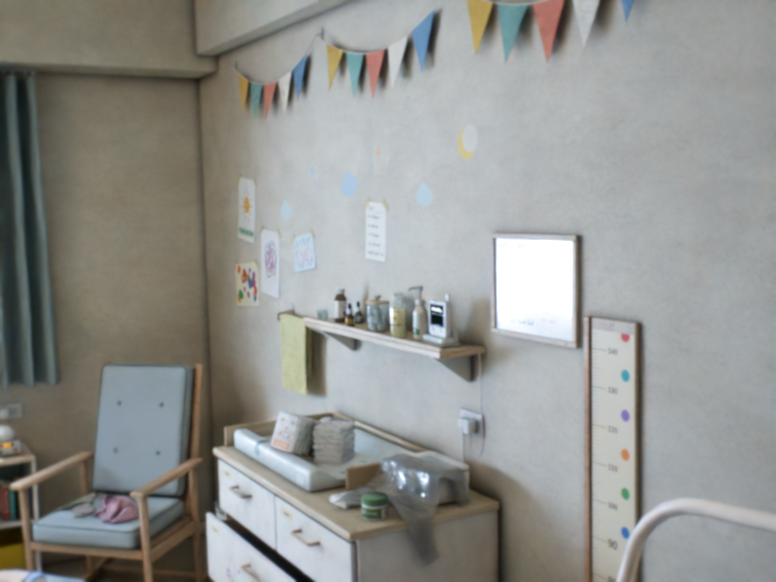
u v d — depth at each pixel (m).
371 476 3.073
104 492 4.585
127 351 4.988
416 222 3.244
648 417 2.353
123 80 4.885
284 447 3.256
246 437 3.496
